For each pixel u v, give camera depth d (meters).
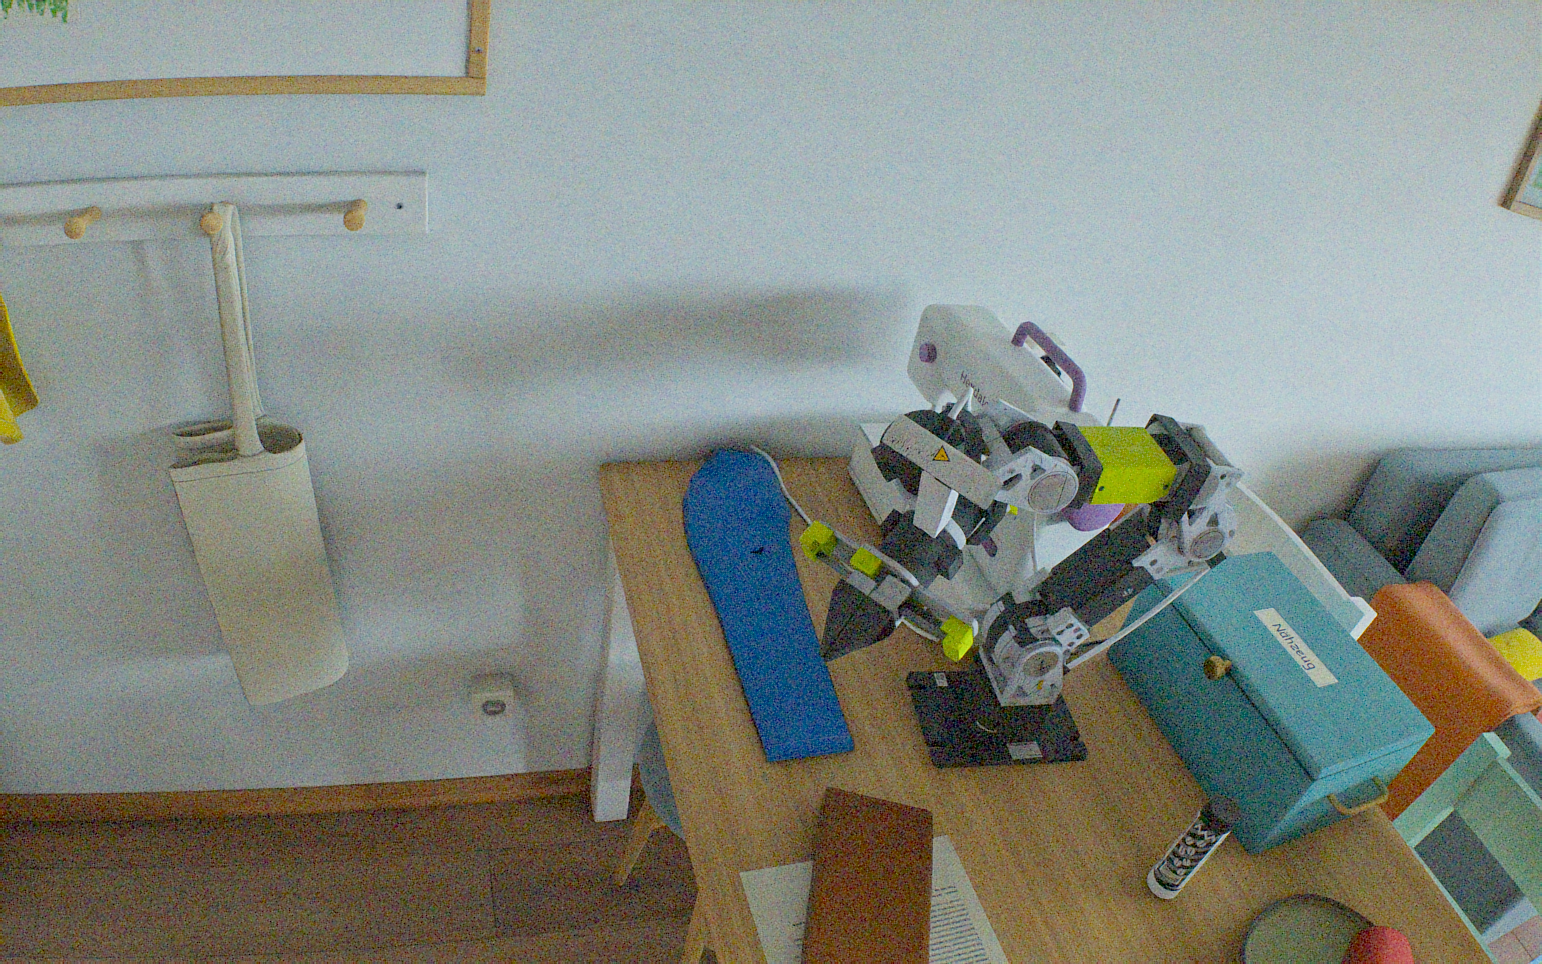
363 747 1.512
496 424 1.206
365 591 1.314
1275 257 1.370
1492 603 1.659
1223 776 0.923
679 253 1.128
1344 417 1.662
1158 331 1.401
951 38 1.040
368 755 1.527
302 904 1.414
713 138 1.049
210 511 1.058
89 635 1.227
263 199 0.932
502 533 1.315
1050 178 1.189
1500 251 1.506
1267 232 1.335
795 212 1.133
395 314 1.077
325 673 1.263
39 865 1.339
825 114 1.064
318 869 1.473
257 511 1.077
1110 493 0.780
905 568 0.761
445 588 1.349
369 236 1.011
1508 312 1.621
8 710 1.266
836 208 1.143
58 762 1.359
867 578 0.767
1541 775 1.256
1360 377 1.604
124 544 1.156
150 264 0.951
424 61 0.901
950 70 1.065
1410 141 1.293
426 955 1.391
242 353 0.968
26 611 1.171
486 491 1.265
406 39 0.882
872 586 0.763
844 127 1.080
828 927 0.743
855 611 0.756
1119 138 1.175
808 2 0.976
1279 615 0.988
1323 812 0.884
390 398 1.142
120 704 1.320
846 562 0.788
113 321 0.976
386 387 1.131
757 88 1.025
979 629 1.054
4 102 0.782
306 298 1.033
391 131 0.947
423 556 1.304
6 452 1.025
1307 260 1.391
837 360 1.283
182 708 1.358
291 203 0.944
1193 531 0.816
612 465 1.276
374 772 1.557
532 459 1.254
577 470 1.284
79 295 0.944
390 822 1.579
